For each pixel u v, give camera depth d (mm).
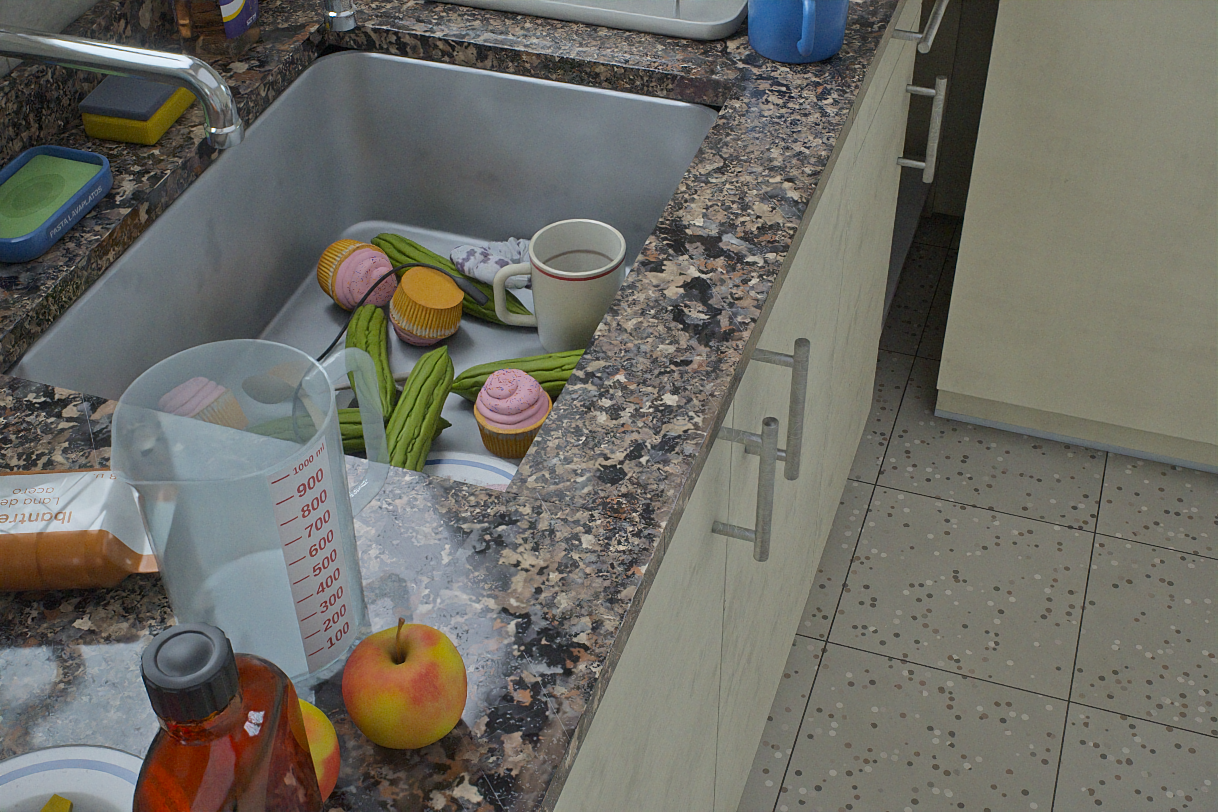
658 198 1347
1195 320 1951
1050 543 2072
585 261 1327
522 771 752
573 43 1307
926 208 2644
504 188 1396
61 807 720
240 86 1261
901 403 2291
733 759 1536
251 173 1273
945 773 1798
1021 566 2041
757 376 1210
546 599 836
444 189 1420
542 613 828
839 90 1241
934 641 1948
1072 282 1975
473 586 844
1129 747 1821
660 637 1057
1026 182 1907
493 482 1179
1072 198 1900
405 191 1437
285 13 1358
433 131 1382
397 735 733
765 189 1134
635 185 1346
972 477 2170
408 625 757
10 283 1061
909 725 1850
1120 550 2060
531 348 1325
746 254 1073
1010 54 1808
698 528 1107
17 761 742
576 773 902
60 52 1008
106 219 1118
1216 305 1928
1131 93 1789
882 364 2360
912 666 1918
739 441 1091
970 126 2541
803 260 1308
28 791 731
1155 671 1906
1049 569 2037
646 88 1284
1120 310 1978
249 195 1277
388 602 836
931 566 2044
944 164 2602
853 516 2116
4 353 1023
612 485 902
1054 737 1834
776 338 1259
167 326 1199
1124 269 1939
